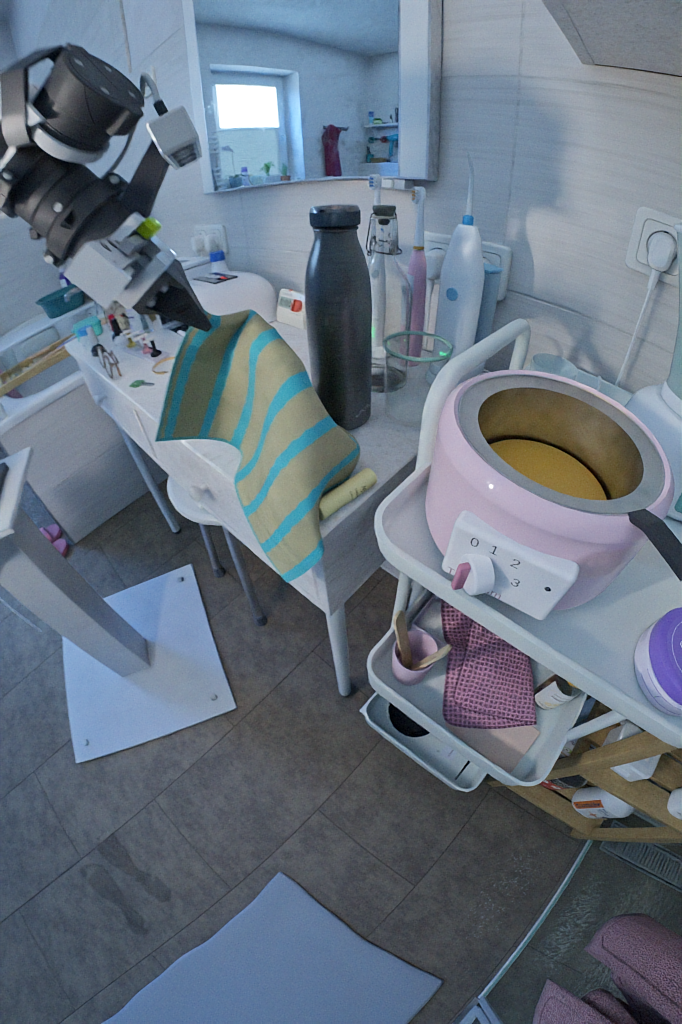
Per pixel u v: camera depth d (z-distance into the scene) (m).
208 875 0.590
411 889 0.577
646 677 0.179
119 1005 0.310
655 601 0.226
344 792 0.747
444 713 0.477
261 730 0.852
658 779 0.371
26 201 0.139
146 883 0.551
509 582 0.201
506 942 0.453
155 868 0.583
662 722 0.150
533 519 0.172
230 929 0.493
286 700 0.908
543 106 0.257
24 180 0.128
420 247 0.405
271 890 0.571
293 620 1.069
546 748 0.420
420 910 0.538
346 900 0.564
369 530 0.415
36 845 0.551
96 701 0.860
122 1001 0.319
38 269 1.663
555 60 0.205
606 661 0.201
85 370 0.744
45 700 0.850
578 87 0.216
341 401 0.387
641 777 0.354
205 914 0.518
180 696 0.893
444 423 0.218
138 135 0.687
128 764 0.761
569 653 0.209
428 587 0.243
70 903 0.466
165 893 0.541
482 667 0.493
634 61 0.150
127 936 0.441
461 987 0.388
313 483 0.294
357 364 0.361
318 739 0.838
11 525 0.432
